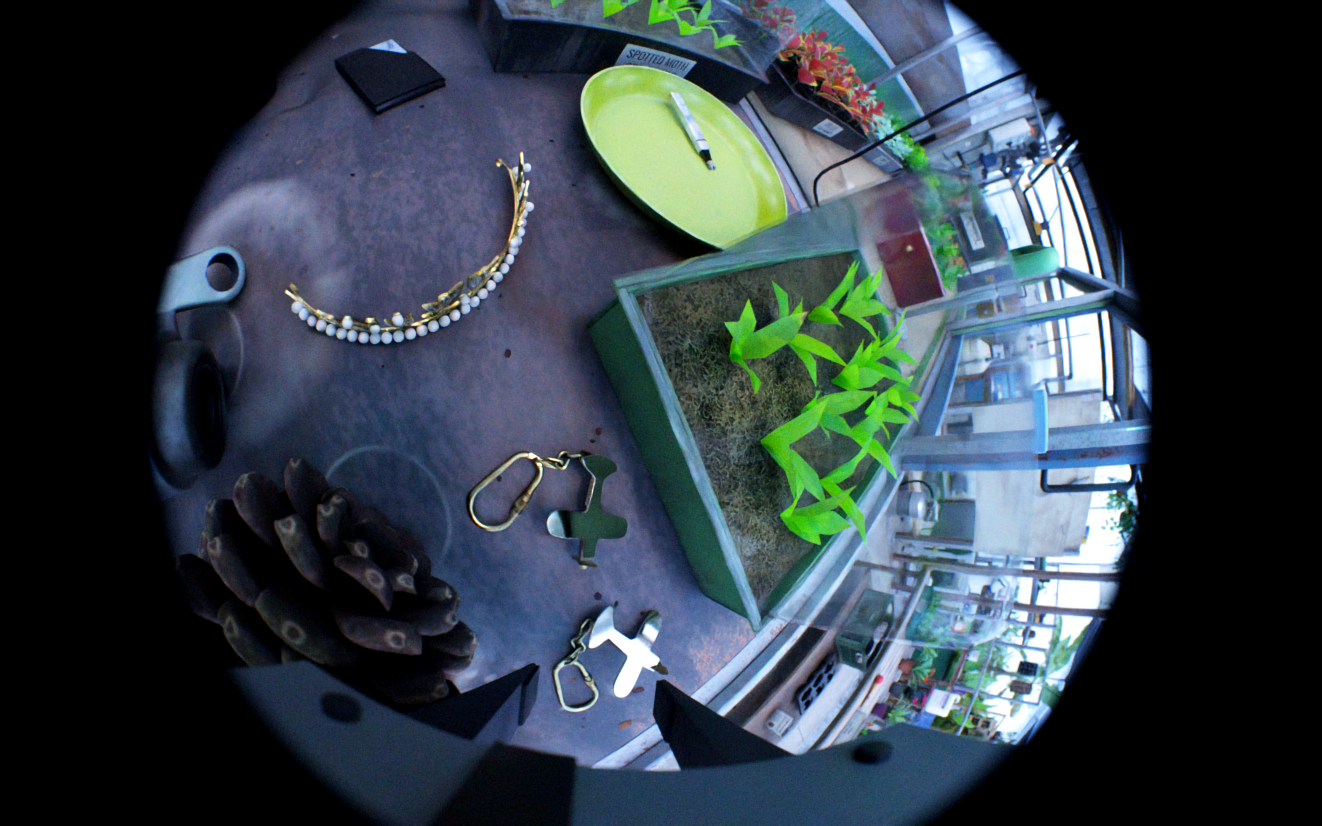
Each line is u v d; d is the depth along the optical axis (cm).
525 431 16.6
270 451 9.4
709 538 17.1
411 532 13.1
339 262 11.7
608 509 18.5
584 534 15.8
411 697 5.3
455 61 14.2
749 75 24.2
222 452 6.9
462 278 15.3
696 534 18.2
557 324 17.9
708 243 20.3
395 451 13.1
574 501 17.5
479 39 15.0
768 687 136.1
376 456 12.6
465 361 15.3
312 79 8.1
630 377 16.9
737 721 124.0
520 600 15.4
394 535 10.3
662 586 19.7
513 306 16.7
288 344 10.2
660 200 21.7
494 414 15.8
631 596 18.6
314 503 6.9
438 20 12.7
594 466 16.9
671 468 17.4
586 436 18.2
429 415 14.2
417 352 14.0
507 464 15.5
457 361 15.0
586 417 18.3
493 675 13.8
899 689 105.7
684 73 23.0
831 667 132.5
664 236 22.2
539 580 16.0
